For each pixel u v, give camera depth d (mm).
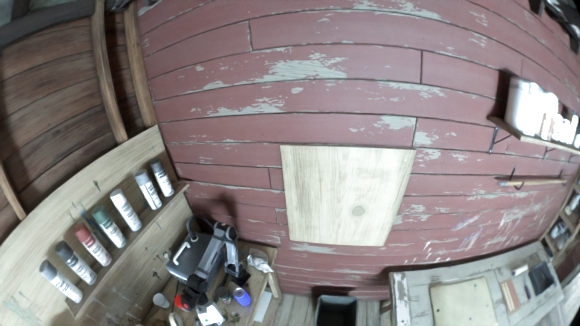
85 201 476
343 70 569
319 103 649
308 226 958
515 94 273
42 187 319
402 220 804
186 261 829
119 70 657
